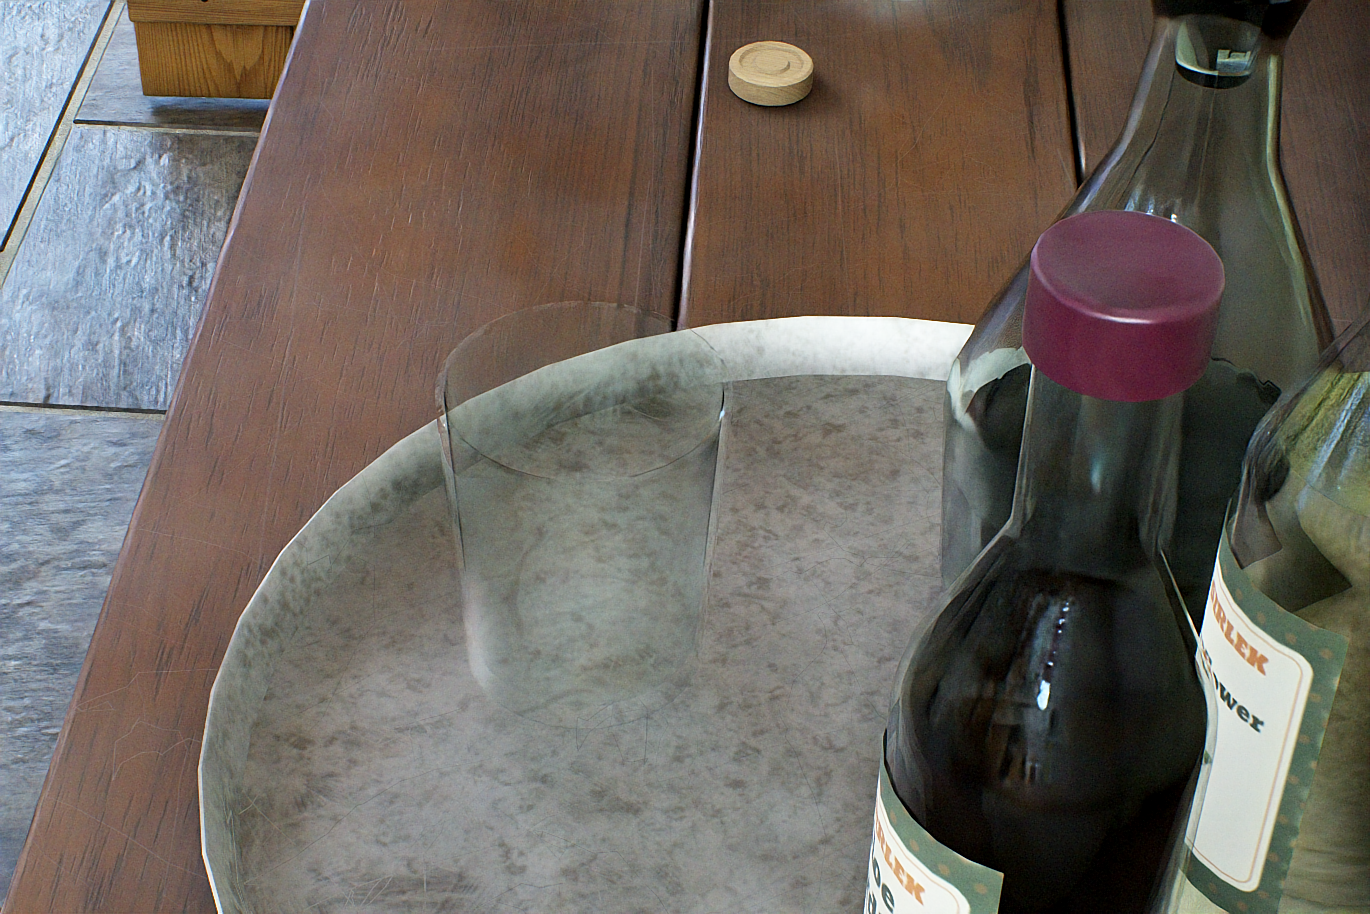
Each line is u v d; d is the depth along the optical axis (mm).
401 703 696
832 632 721
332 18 978
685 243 874
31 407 2092
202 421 792
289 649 711
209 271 2236
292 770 676
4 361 2133
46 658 1868
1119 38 980
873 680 707
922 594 734
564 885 649
